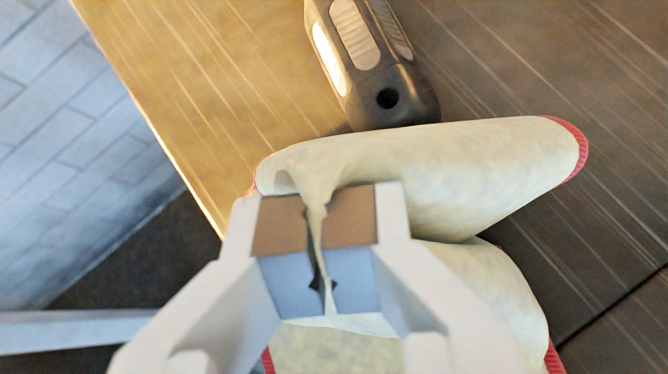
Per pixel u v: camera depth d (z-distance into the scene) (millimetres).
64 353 1257
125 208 1177
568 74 177
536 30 184
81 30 750
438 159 105
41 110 819
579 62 177
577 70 176
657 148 164
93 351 1235
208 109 216
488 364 58
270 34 216
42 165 914
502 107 181
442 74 190
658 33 172
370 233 80
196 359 65
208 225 1225
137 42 236
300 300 87
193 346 71
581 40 178
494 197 120
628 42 174
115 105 907
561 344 161
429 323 68
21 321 572
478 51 188
